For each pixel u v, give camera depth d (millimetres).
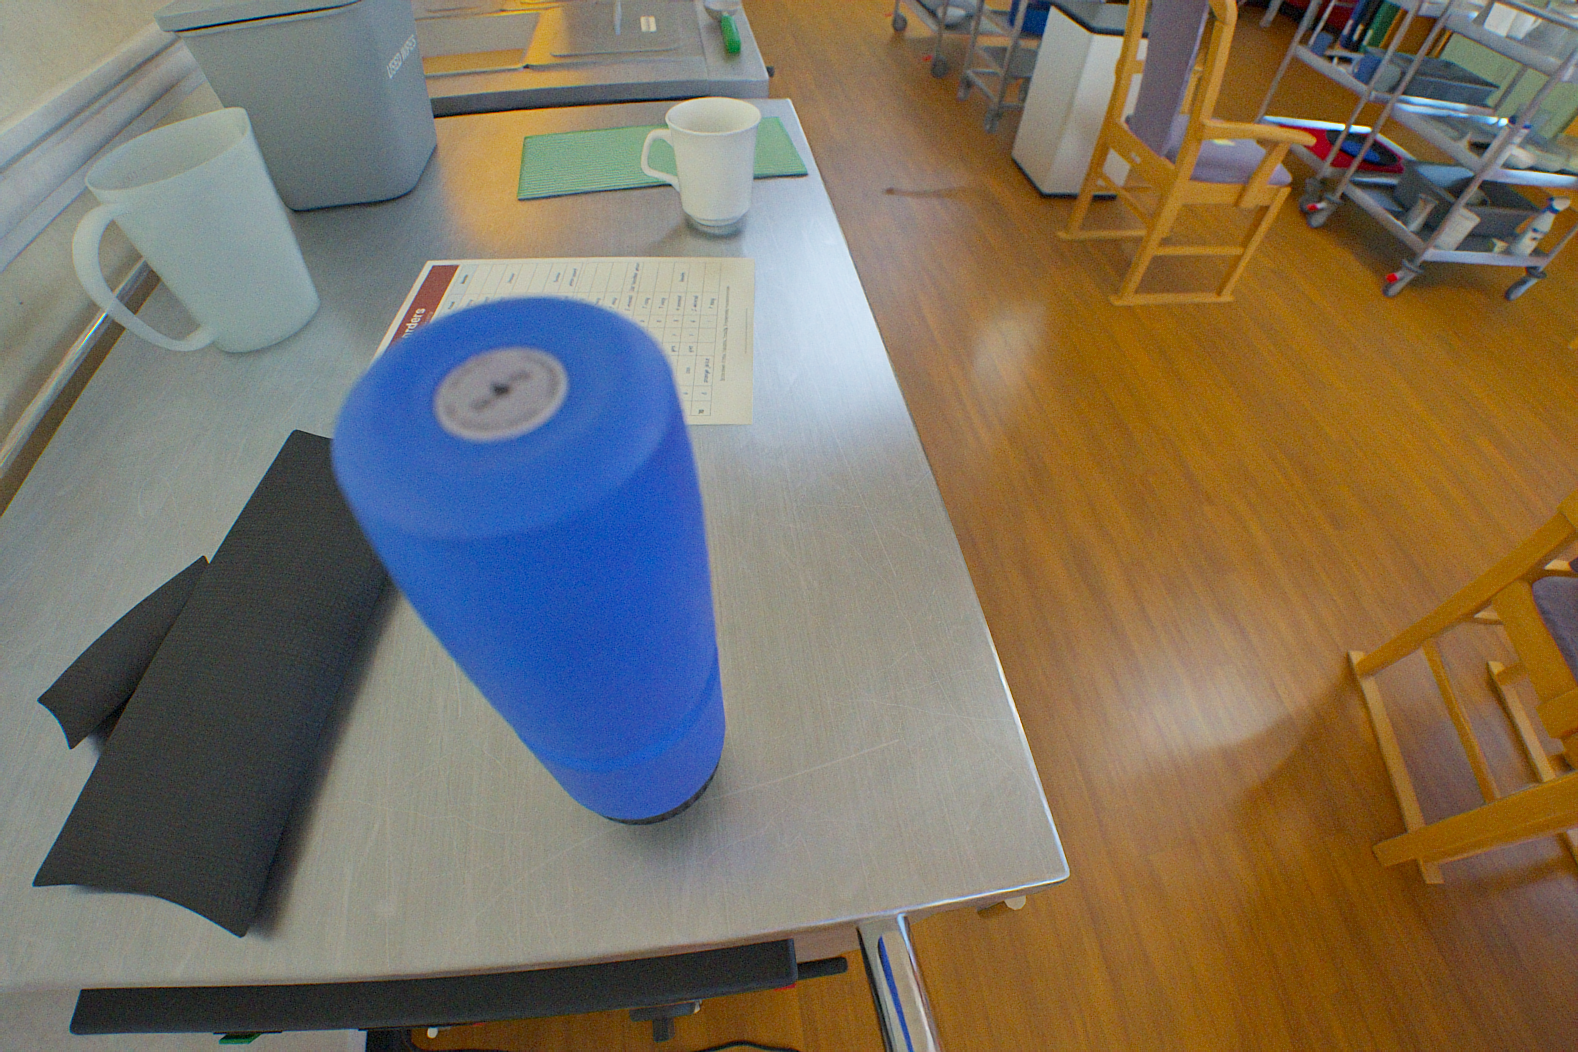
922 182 2612
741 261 581
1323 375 2007
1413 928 1056
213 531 391
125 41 572
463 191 651
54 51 498
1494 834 982
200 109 700
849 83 3256
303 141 569
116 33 565
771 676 352
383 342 503
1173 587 1496
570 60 928
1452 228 2163
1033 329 2052
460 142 723
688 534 146
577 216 623
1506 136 1823
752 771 322
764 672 353
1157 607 1463
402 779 310
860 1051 961
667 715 188
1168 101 1763
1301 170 3010
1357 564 1555
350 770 311
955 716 342
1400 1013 974
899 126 2945
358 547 360
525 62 930
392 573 126
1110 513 1620
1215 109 3424
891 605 380
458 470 111
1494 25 1851
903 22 3794
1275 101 3636
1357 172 2556
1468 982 997
